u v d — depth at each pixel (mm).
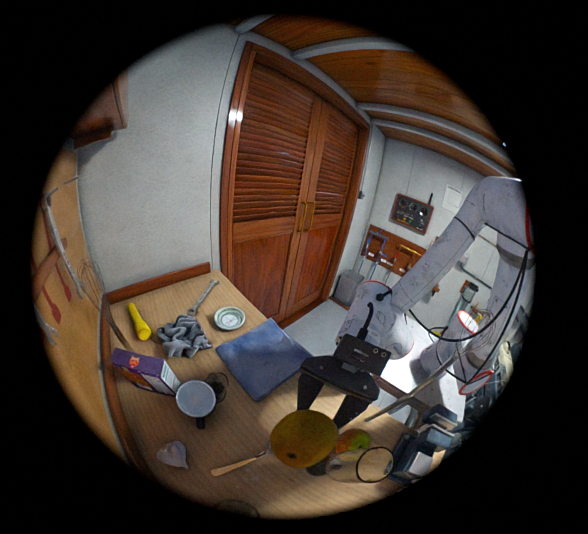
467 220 221
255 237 1008
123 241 450
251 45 301
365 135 1178
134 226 464
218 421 257
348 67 465
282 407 313
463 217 230
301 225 1197
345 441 203
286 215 1129
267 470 173
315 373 229
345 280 1950
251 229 961
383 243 1852
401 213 1614
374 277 2131
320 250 1634
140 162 379
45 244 92
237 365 383
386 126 1146
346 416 178
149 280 540
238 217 868
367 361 170
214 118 468
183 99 346
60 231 149
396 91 519
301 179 1042
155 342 387
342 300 2053
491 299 172
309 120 839
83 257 278
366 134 1167
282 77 558
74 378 88
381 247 1951
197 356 391
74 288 198
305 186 1094
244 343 452
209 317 520
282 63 438
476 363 183
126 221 433
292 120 779
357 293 337
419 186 1400
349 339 188
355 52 313
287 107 710
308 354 448
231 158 602
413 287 332
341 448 195
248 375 364
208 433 226
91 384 130
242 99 475
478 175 803
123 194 385
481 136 331
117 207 387
